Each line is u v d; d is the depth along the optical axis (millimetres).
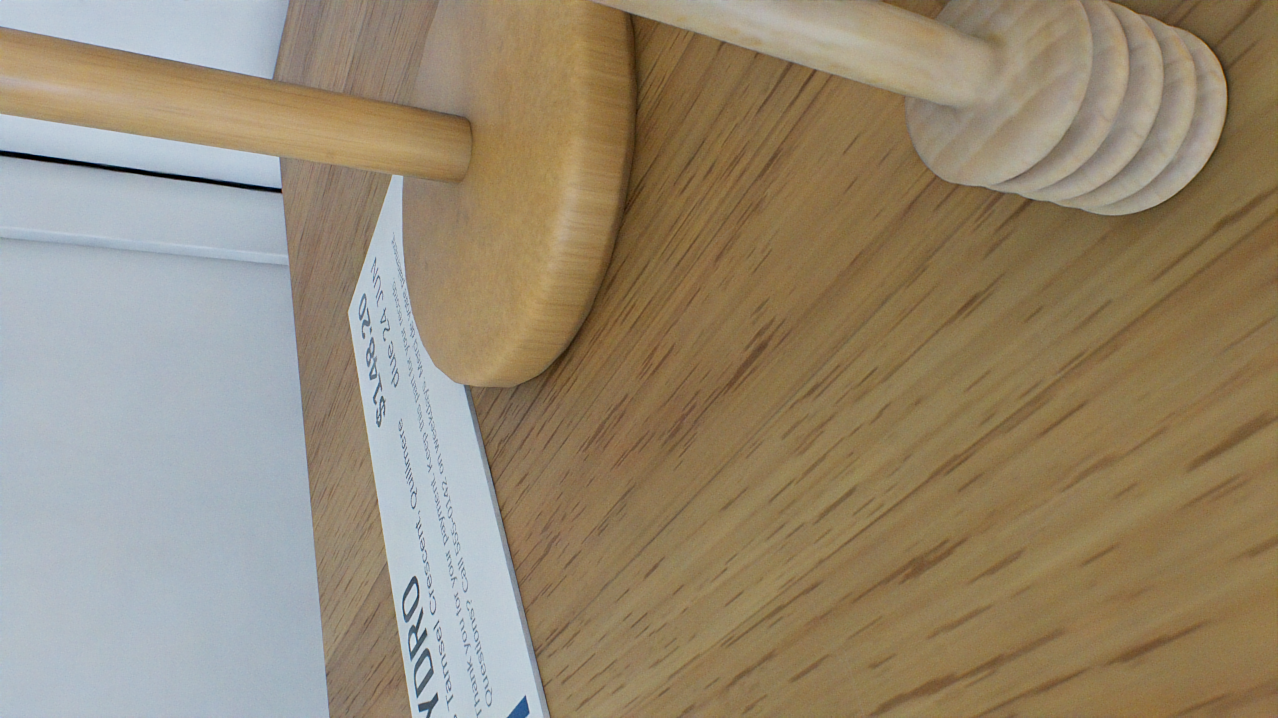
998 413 115
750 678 154
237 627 497
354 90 415
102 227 597
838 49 77
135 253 607
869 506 133
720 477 164
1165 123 90
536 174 195
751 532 156
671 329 181
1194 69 90
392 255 343
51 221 583
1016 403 113
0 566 465
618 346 198
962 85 84
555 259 195
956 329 122
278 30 590
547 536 223
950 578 120
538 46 197
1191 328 96
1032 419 111
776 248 154
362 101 218
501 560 242
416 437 308
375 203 374
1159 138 91
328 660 401
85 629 465
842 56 77
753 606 155
